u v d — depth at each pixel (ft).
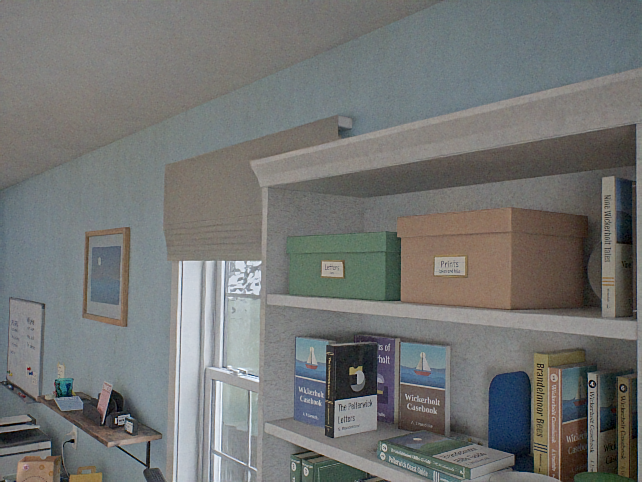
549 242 3.147
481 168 3.469
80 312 10.747
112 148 9.822
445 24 4.479
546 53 3.826
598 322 2.484
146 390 8.398
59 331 11.682
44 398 9.909
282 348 4.452
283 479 4.431
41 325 12.473
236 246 6.460
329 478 4.168
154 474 6.786
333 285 3.992
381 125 4.966
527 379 3.674
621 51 3.458
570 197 3.571
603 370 3.113
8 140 9.824
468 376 4.087
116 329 9.367
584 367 3.276
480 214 3.097
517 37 3.996
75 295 11.005
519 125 2.749
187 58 5.836
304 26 5.021
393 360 4.361
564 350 3.389
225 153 6.600
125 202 9.287
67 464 10.974
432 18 4.581
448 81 4.435
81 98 7.291
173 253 7.690
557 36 3.772
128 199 9.197
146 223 8.629
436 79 4.526
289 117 5.987
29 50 5.695
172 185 7.607
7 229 15.548
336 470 4.206
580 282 3.300
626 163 3.236
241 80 6.487
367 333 4.871
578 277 3.290
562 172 3.556
